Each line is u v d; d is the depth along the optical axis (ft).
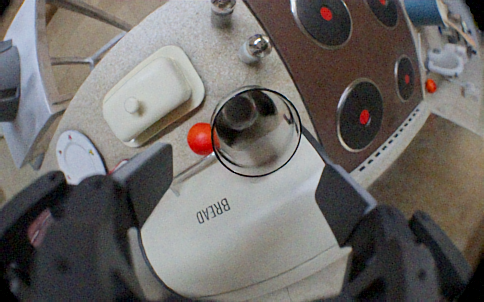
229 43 0.824
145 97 0.692
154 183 0.199
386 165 1.236
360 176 1.238
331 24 0.809
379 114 1.122
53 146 0.839
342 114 1.073
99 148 0.934
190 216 0.843
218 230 0.765
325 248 0.720
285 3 0.762
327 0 0.733
